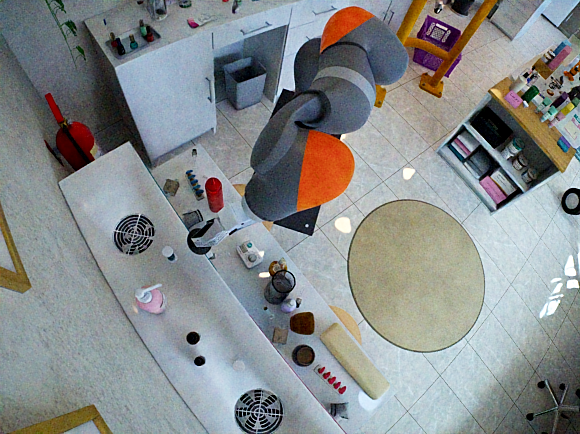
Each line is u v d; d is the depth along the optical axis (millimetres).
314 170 490
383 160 2275
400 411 1634
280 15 1558
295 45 1862
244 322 808
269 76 2145
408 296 1905
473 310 1931
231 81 2025
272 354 788
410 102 2570
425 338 1817
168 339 762
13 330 271
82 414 268
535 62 1996
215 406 717
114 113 1918
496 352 1844
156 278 815
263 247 1123
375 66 672
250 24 1489
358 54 591
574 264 2230
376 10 2240
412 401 1665
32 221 506
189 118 1815
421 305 1894
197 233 761
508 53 3315
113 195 882
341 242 1981
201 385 732
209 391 729
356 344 1017
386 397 982
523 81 1649
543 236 2276
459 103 2693
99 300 637
